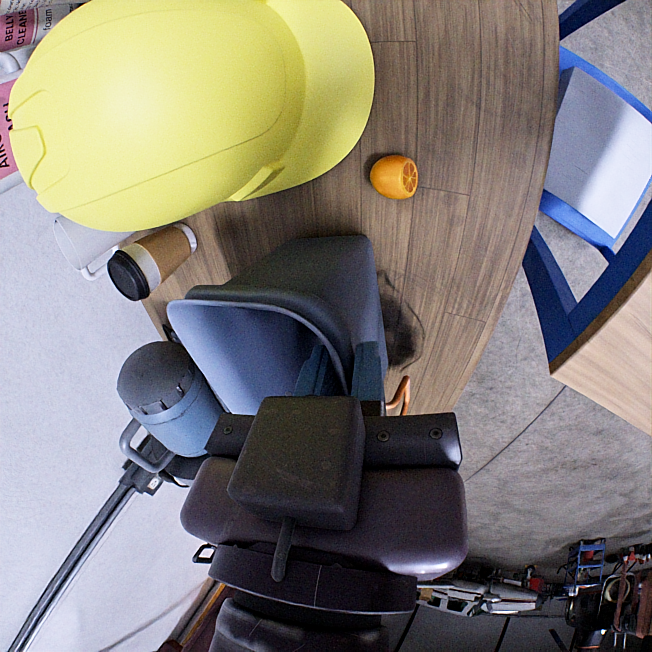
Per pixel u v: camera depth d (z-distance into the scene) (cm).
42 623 19.8
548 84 8.7
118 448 56.2
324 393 12.5
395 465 7.8
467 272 20.5
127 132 8.5
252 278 18.8
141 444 63.5
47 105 6.4
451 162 15.7
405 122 15.2
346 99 14.9
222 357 21.6
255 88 10.3
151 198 13.1
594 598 180.5
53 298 37.3
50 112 6.7
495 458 184.5
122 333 53.9
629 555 197.1
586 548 211.8
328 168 19.6
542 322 23.0
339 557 5.7
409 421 8.8
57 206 11.1
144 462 36.8
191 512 7.5
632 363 13.1
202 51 7.5
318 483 5.7
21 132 7.0
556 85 8.4
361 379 12.0
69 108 6.7
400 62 12.3
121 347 54.3
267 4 10.0
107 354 51.0
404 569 5.1
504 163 13.8
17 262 29.2
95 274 36.1
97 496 49.6
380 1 9.4
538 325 104.2
